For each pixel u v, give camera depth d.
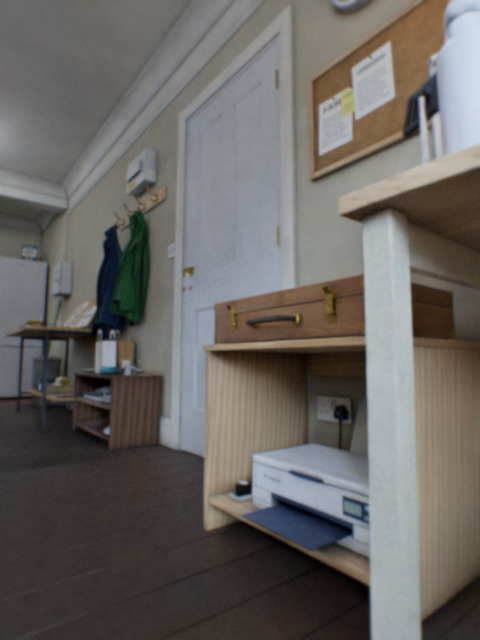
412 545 0.486
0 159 3.855
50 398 2.877
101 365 2.538
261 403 1.277
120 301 2.494
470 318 1.012
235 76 1.954
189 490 1.474
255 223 1.773
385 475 0.491
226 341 1.120
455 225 0.579
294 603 0.781
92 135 3.452
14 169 4.063
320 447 1.139
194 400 2.072
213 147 2.105
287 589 0.830
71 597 0.795
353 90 1.340
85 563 0.931
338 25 1.431
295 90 1.596
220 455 1.167
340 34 1.421
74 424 2.707
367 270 0.532
